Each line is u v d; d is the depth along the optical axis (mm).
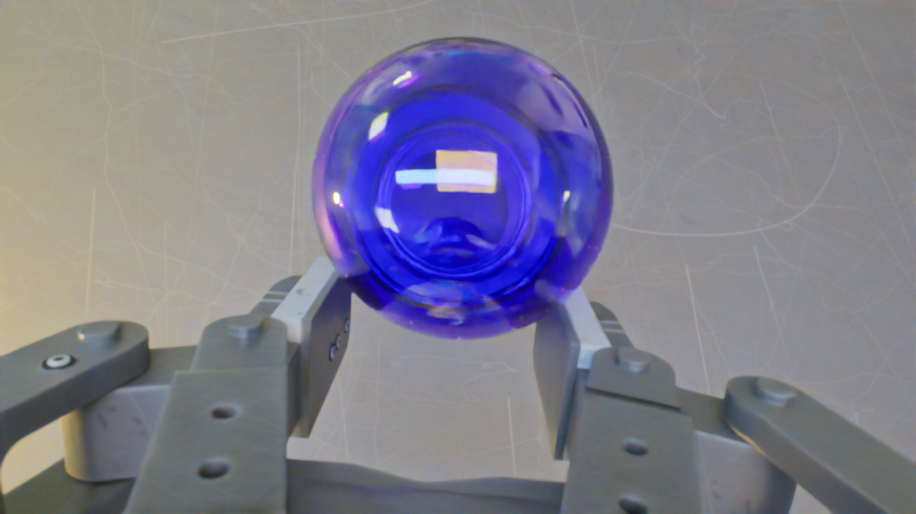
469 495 61
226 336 87
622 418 65
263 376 67
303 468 63
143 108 378
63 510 78
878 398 326
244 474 51
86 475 83
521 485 64
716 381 328
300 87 385
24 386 70
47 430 314
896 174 371
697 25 406
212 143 371
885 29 407
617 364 89
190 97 382
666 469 57
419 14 405
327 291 109
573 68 393
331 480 62
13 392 69
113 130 373
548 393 113
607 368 87
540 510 59
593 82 390
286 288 120
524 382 326
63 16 401
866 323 339
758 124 381
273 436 57
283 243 350
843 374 330
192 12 403
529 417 320
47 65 388
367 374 326
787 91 389
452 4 408
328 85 386
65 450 83
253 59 392
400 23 403
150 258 346
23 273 342
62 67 387
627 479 55
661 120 381
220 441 55
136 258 346
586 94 386
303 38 398
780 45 401
